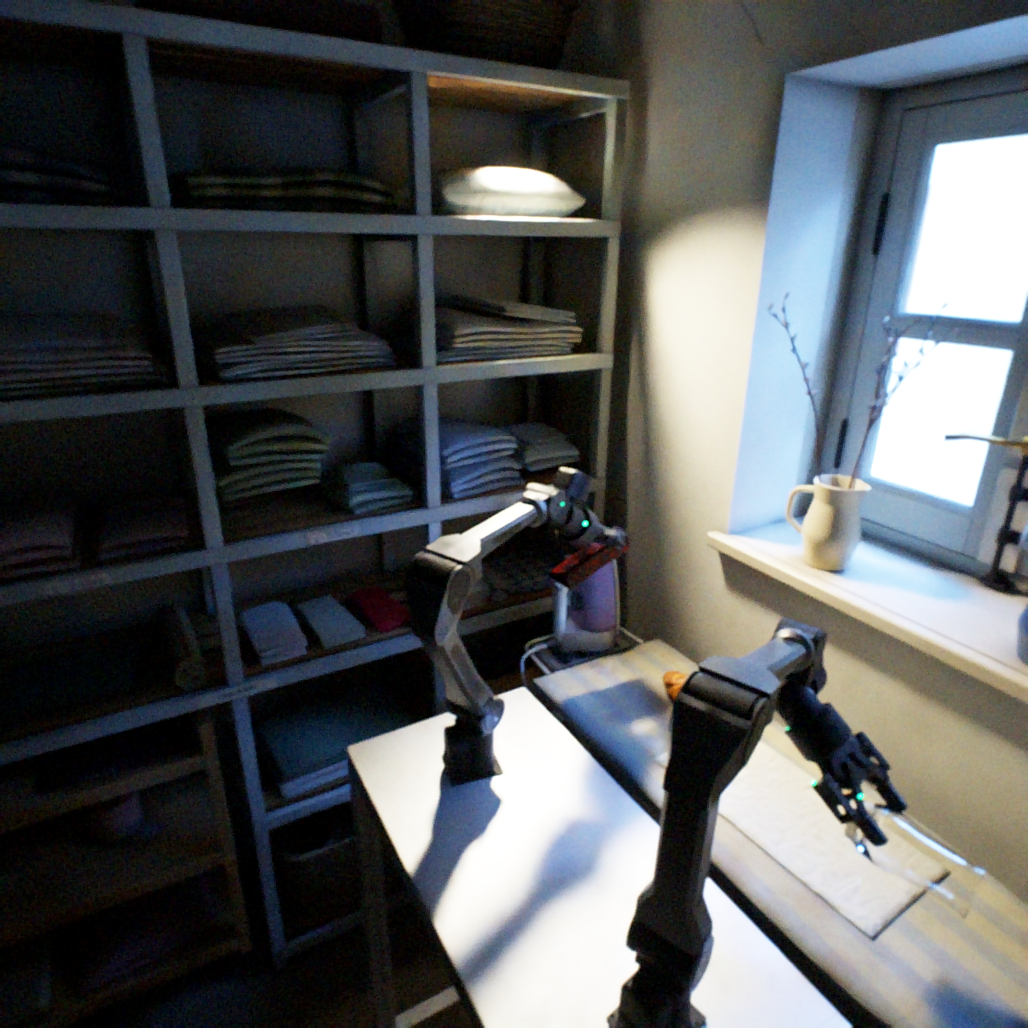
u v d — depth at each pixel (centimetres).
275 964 177.1
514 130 179.1
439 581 98.0
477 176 144.4
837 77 122.5
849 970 90.6
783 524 157.2
